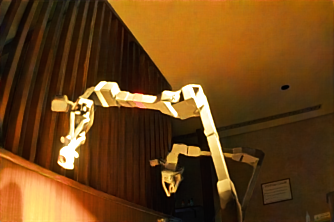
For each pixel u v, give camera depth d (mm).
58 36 2142
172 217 2485
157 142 2660
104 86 864
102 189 1687
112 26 2311
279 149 4259
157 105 786
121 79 2296
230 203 574
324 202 3609
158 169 2539
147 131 2499
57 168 1343
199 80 3288
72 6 1743
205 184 4013
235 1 2251
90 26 1906
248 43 2727
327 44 2682
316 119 4185
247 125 4374
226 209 575
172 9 2340
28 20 1297
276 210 3881
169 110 797
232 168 4451
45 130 1336
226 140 4694
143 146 2326
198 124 4287
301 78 3264
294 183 3936
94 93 892
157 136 2687
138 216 1928
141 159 2283
